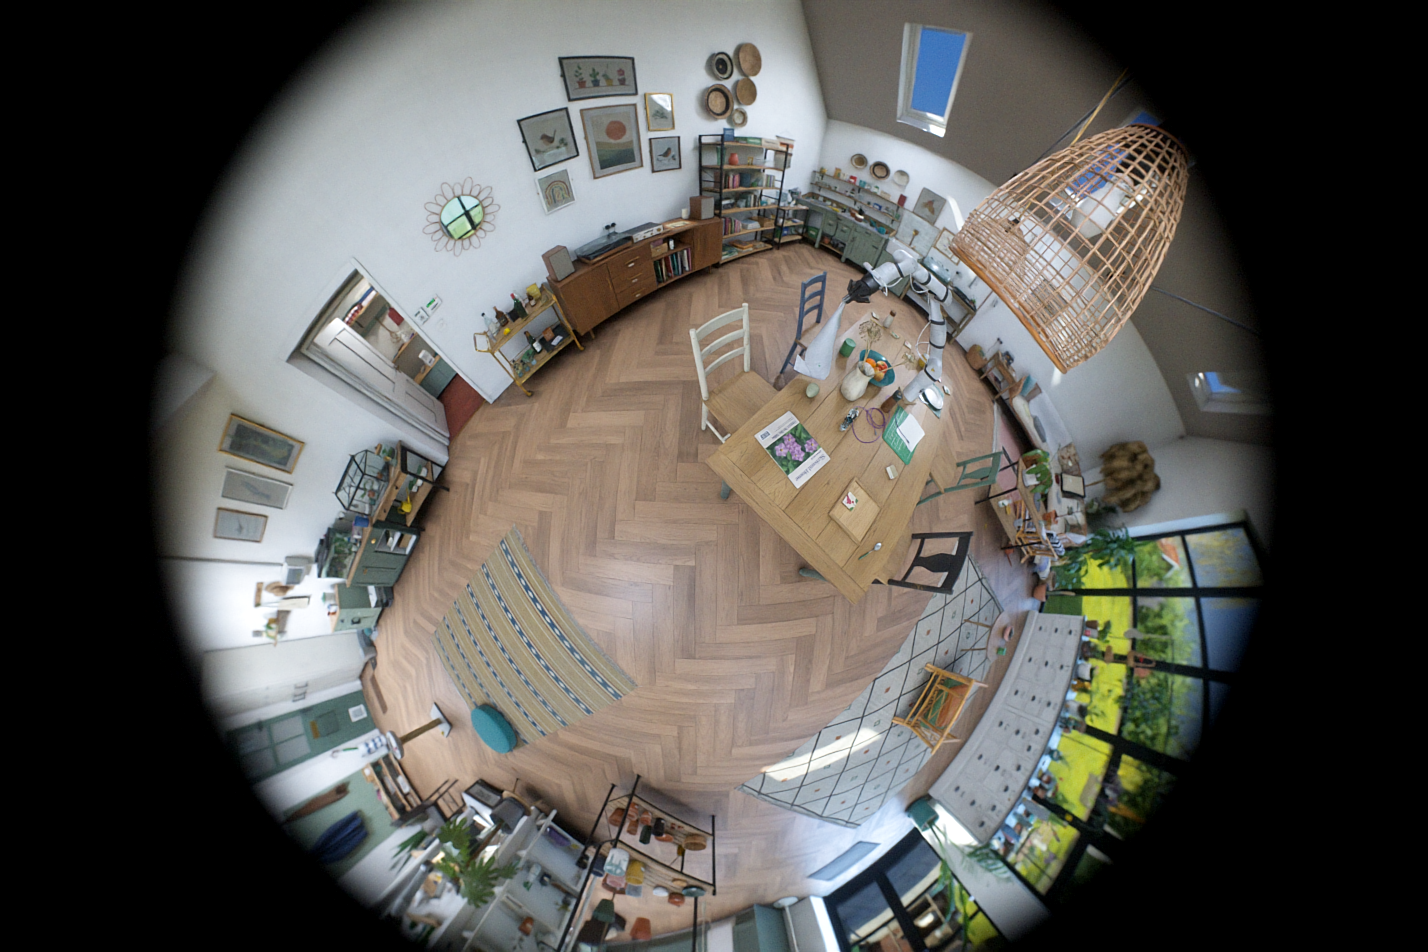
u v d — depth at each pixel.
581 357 2.191
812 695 1.199
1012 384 1.841
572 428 1.922
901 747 0.773
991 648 0.770
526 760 0.667
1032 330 0.119
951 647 1.169
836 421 1.124
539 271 1.501
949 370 2.350
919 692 1.038
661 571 1.574
